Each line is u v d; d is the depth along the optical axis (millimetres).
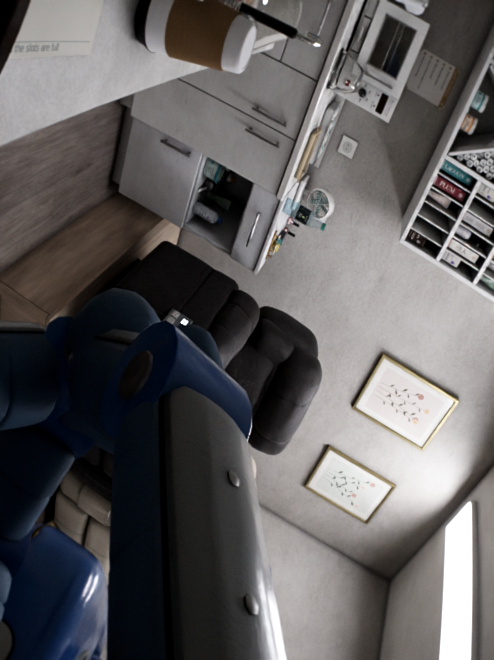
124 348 84
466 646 2295
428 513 3352
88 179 2330
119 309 99
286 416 2471
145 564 51
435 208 2410
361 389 3112
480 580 2548
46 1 315
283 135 2030
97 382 84
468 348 2750
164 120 2177
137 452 63
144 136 2337
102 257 2253
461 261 2424
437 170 2126
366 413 3160
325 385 3192
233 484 62
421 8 1715
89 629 353
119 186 2502
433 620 2830
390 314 2834
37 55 334
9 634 274
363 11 1926
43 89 362
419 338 2832
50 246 2172
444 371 2863
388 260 2704
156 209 2486
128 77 479
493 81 2047
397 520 3474
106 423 73
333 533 3745
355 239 2720
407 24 1868
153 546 52
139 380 72
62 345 99
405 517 3437
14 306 1924
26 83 339
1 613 99
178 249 2408
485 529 2755
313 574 3601
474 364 2777
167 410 65
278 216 2271
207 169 2362
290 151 2049
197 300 2175
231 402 77
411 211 2332
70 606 301
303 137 1995
